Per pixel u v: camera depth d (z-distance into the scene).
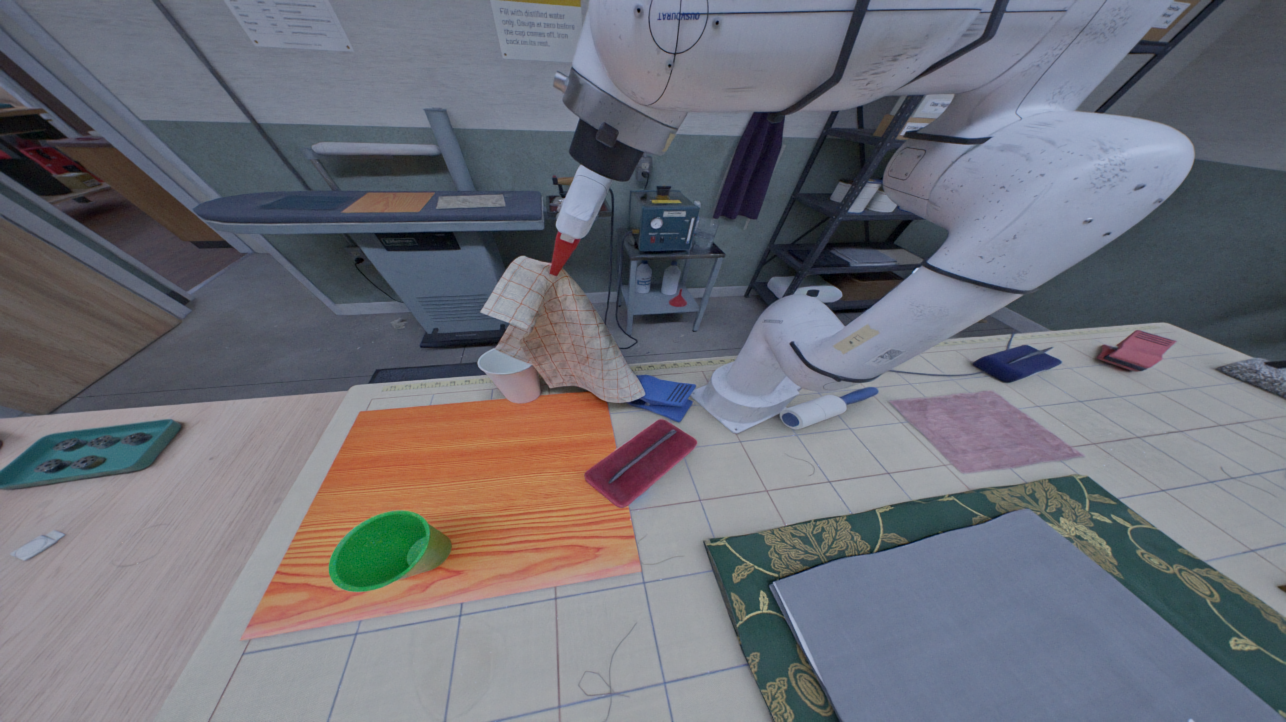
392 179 1.466
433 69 1.181
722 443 0.521
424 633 0.333
